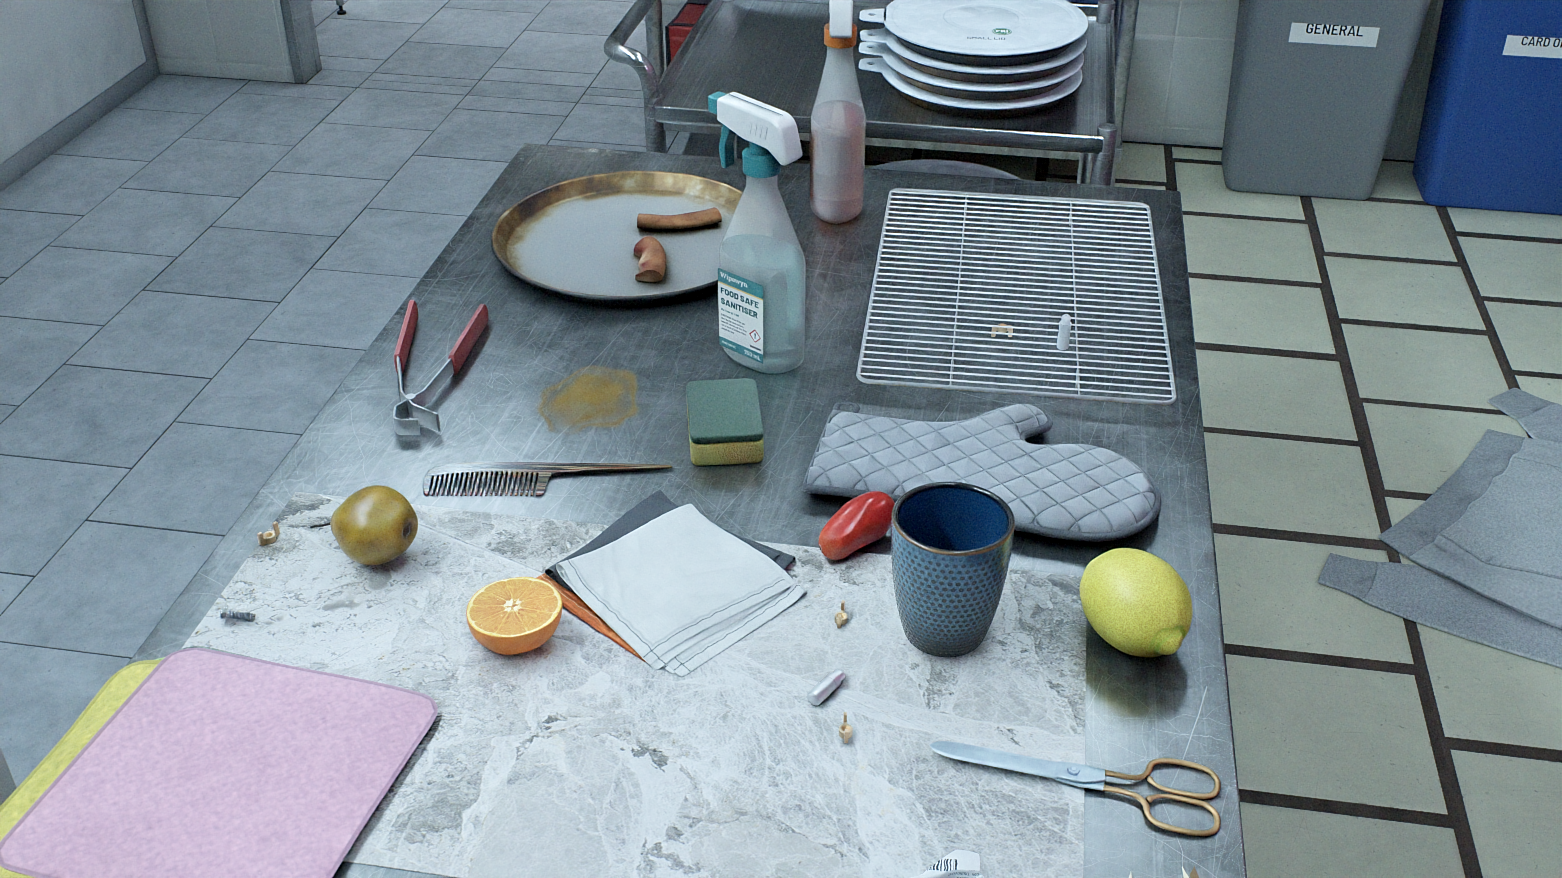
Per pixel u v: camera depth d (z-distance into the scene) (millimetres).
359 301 3452
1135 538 1291
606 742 1094
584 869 1000
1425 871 2138
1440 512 2806
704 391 1417
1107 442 1408
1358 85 3721
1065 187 1856
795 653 1171
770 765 1076
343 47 4768
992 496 1152
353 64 4650
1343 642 2528
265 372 3203
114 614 2573
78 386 3156
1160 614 1128
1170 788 1056
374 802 1037
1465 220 3810
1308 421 3067
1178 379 1498
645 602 1200
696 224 1749
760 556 1249
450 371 1486
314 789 1043
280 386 3158
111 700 1118
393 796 1051
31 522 2779
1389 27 3627
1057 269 1684
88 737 1084
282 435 3012
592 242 1730
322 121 4292
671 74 2108
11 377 3183
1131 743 1096
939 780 1065
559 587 1226
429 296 1628
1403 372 3221
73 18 4140
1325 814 2223
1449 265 3616
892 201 1782
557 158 1919
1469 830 2201
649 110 1984
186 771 1056
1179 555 1273
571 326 1578
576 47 4776
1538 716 2389
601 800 1049
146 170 4020
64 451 2964
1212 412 3093
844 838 1023
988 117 2002
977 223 1739
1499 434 3017
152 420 3053
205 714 1102
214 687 1124
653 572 1230
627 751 1087
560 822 1033
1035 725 1110
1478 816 2221
